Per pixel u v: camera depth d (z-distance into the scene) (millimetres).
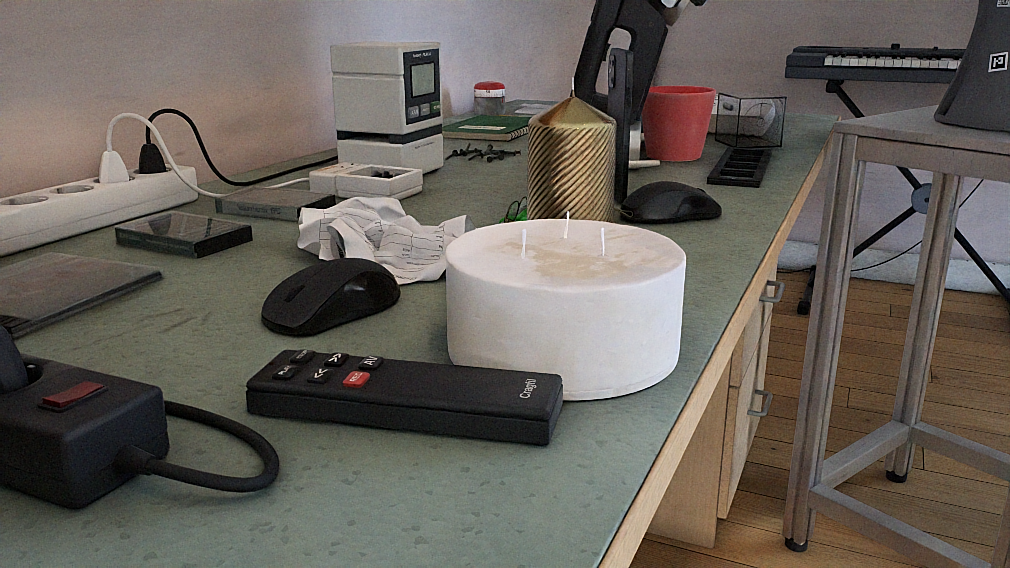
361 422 447
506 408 426
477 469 410
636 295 463
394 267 712
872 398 2100
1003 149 1106
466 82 1728
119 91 952
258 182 1043
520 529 363
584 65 1069
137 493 391
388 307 624
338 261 610
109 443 384
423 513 375
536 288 456
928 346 1642
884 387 2159
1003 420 1990
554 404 442
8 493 391
